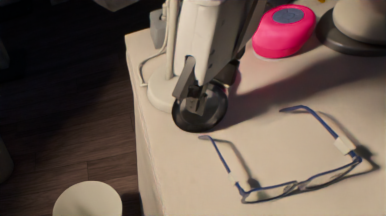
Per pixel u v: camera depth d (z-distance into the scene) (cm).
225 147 43.9
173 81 51.2
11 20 251.7
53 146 161.7
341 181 37.1
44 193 145.4
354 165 34.8
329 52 48.4
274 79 48.3
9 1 258.8
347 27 46.8
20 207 144.5
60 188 144.6
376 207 34.6
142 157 77.8
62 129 167.2
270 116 44.8
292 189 36.0
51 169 152.9
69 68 196.4
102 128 159.4
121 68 182.2
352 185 36.6
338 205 35.7
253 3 27.8
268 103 46.1
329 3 54.3
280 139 42.3
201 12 28.3
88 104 172.8
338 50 47.8
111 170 142.5
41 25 235.0
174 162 44.8
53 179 148.9
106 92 174.2
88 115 167.8
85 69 191.3
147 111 52.0
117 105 165.9
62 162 153.6
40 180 150.7
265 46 48.6
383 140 38.6
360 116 41.1
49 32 226.5
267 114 45.1
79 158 152.1
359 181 36.6
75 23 223.6
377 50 44.9
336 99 43.5
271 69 49.6
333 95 43.9
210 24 28.6
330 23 50.0
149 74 57.0
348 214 34.9
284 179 39.0
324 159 39.2
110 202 109.5
